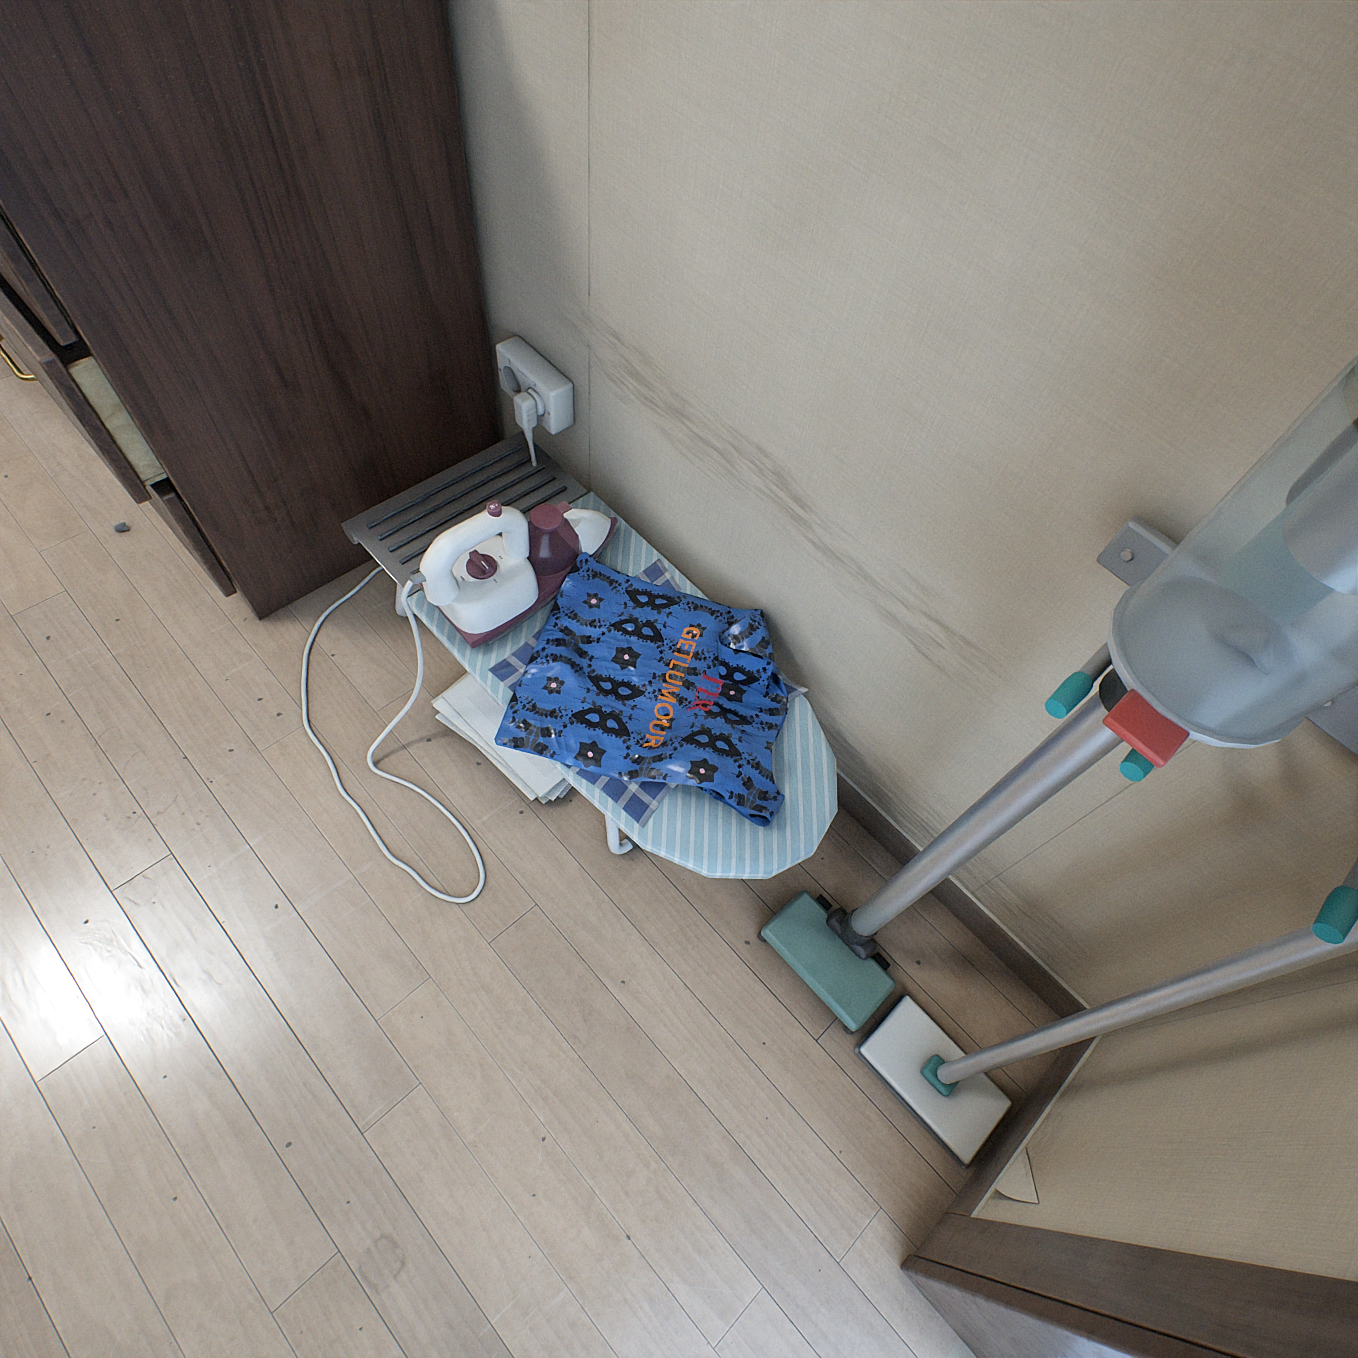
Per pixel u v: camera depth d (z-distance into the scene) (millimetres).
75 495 1277
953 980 1056
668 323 850
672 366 886
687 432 934
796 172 634
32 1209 829
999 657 771
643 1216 887
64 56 641
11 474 1283
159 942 968
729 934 1052
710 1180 912
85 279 753
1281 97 406
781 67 594
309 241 873
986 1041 1023
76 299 759
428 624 1002
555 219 891
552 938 1024
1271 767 623
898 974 1052
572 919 1039
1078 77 463
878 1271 887
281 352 938
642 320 879
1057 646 711
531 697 945
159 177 739
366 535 1052
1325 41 383
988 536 698
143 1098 888
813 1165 931
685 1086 957
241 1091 902
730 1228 891
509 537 943
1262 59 403
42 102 650
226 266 832
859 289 653
